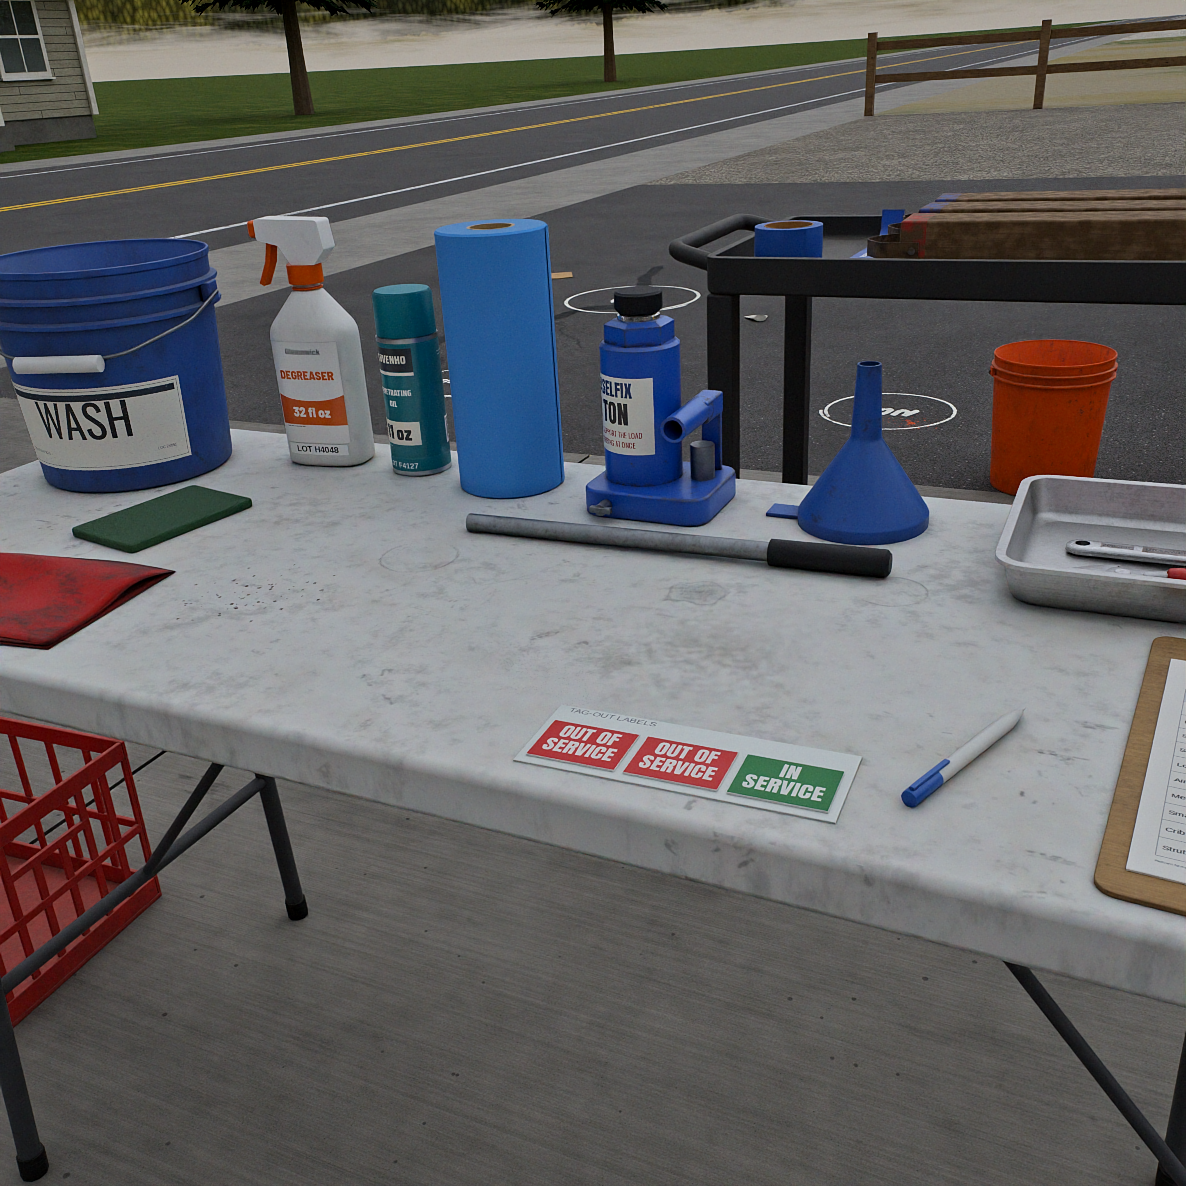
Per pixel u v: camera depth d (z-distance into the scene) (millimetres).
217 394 1365
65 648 964
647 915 1746
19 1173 1404
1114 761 735
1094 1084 1432
